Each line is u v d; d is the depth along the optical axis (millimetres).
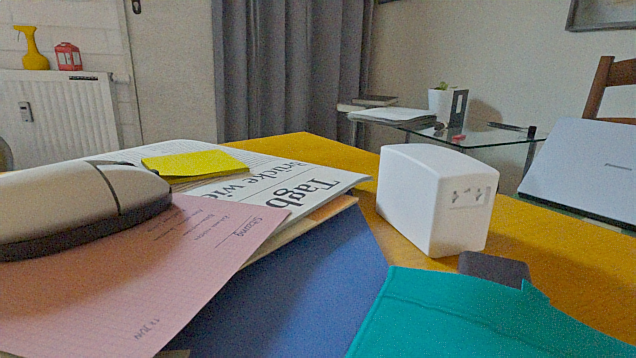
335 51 2023
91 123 1911
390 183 281
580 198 901
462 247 244
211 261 186
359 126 2250
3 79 1756
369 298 188
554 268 235
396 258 239
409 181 255
